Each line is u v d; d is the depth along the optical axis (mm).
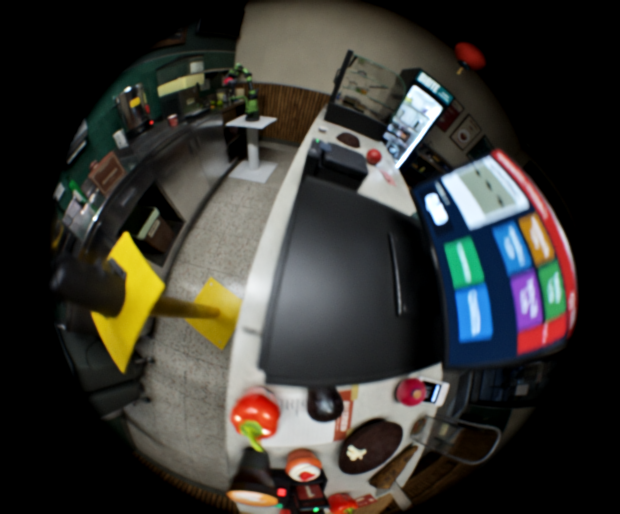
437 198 200
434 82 519
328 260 226
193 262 1067
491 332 82
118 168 239
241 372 200
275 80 1124
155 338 695
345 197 303
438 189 201
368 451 149
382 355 184
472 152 1324
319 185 298
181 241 1077
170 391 546
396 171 731
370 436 176
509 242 86
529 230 57
